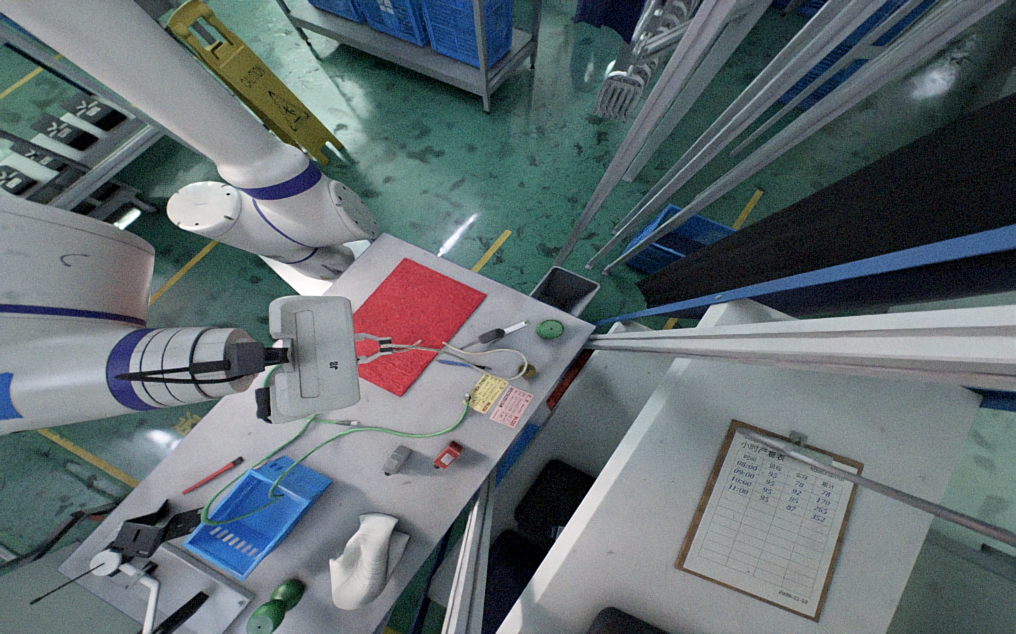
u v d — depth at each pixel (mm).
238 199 412
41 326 140
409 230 1383
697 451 328
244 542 410
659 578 301
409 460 434
